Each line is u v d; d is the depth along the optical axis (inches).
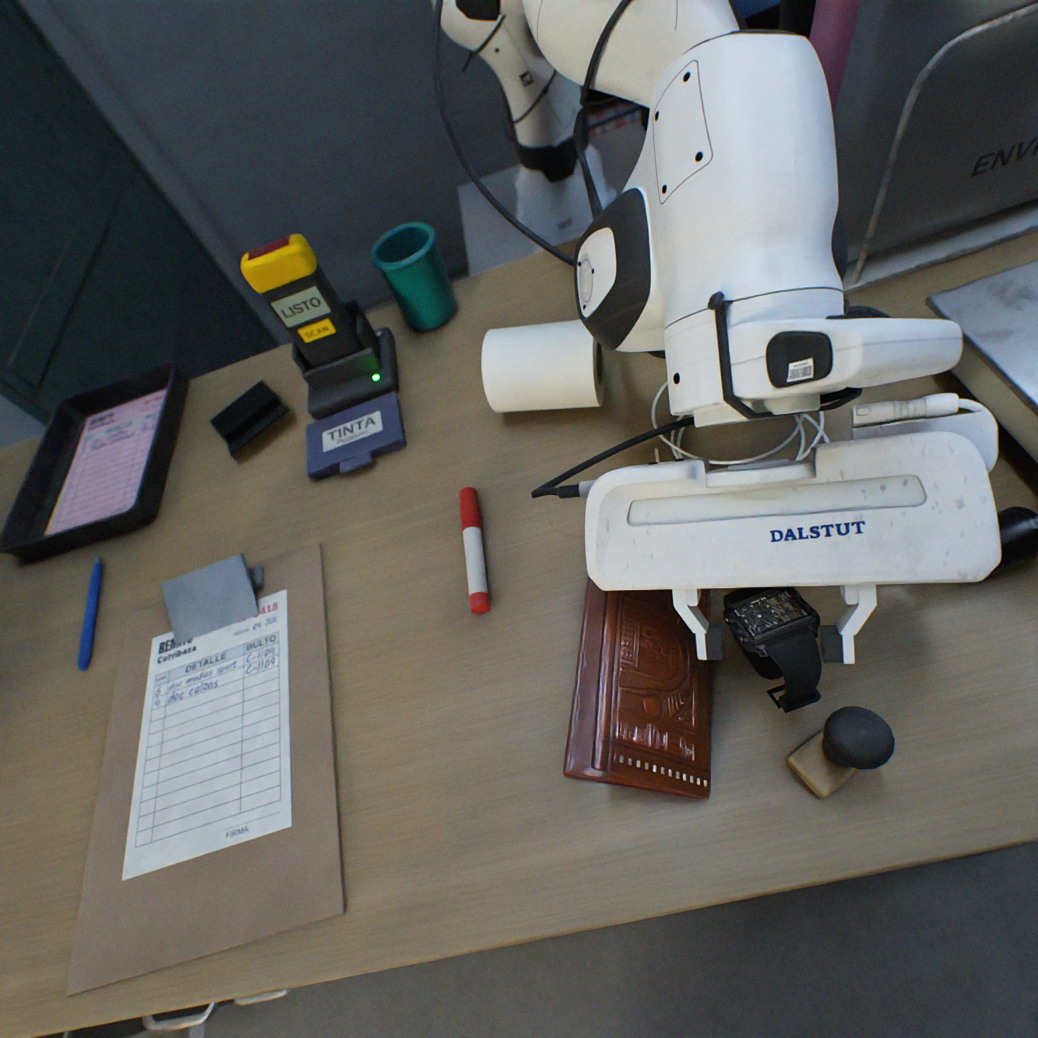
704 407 11.39
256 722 18.34
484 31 29.55
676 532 12.41
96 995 15.49
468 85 65.15
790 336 9.37
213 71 60.15
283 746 17.65
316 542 21.89
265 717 18.35
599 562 13.20
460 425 23.05
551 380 19.79
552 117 33.18
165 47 57.93
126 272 53.18
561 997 37.52
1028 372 14.87
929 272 20.61
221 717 18.80
